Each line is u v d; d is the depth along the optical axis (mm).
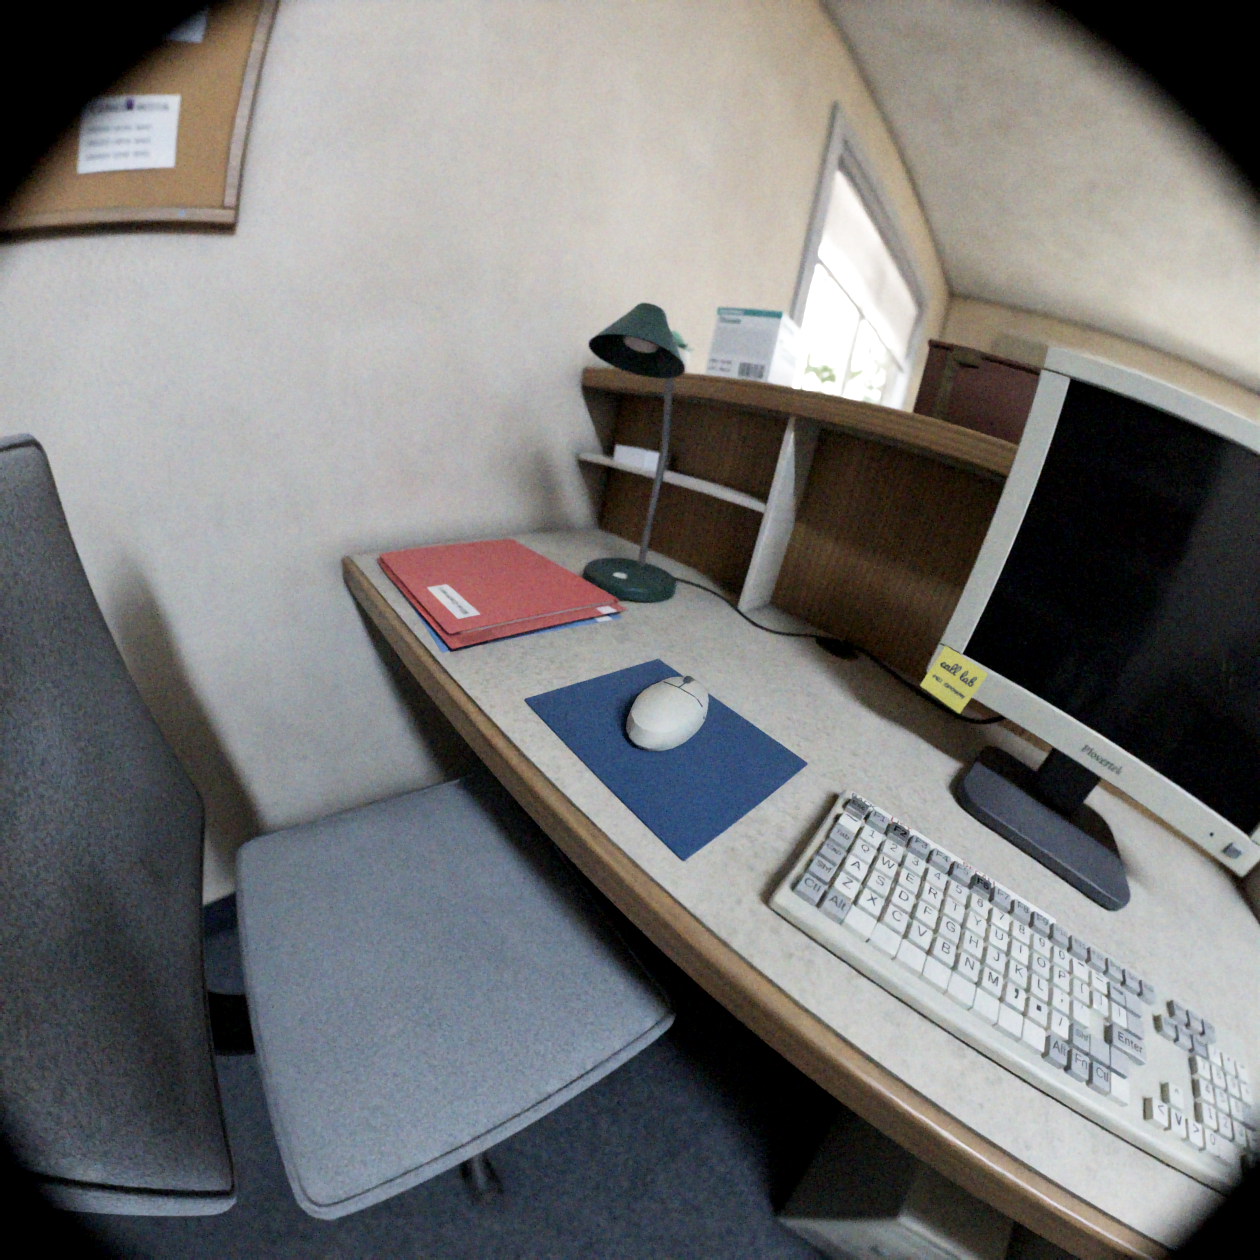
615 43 369
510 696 388
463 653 435
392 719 819
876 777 377
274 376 414
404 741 865
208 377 354
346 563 590
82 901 142
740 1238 417
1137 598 240
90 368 242
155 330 278
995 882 260
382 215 385
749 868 273
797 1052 187
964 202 1096
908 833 290
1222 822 194
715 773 345
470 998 381
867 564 605
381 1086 284
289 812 716
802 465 598
